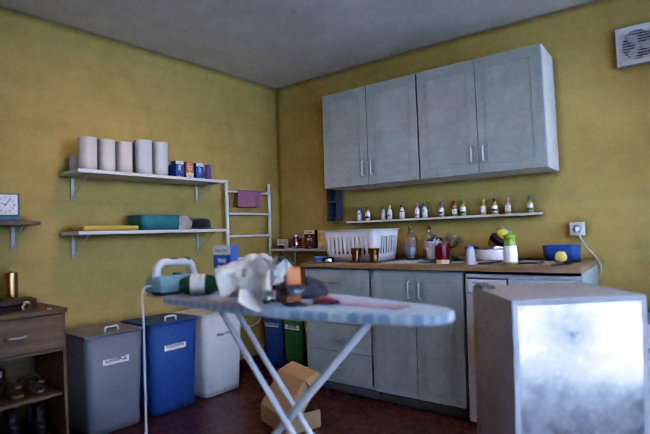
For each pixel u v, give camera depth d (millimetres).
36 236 2702
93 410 2566
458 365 2674
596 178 2772
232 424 2740
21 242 2636
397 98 3244
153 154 3114
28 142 2688
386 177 3295
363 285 3074
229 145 3908
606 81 2737
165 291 1938
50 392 2394
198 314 3227
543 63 2703
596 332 1595
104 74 3074
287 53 3508
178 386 3006
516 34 3060
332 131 3586
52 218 2779
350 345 1493
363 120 3415
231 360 3360
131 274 3168
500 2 2778
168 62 3471
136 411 2770
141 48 3297
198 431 2648
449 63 3348
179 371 3015
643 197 2621
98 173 2763
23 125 2669
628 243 2666
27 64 2696
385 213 3610
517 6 2833
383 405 2972
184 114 3567
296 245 3988
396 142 3248
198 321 3200
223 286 1530
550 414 1587
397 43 3380
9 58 2619
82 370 2571
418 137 3161
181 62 3563
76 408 2640
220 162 3825
